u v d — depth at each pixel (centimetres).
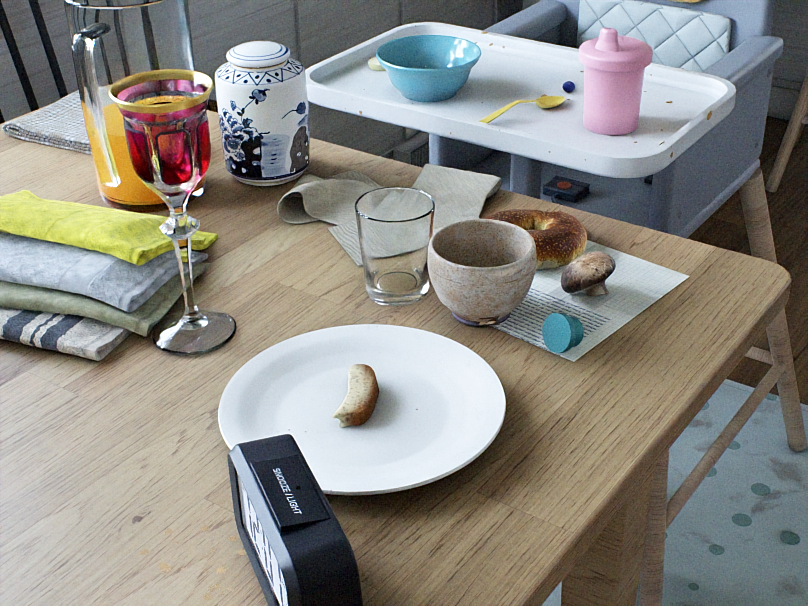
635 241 110.2
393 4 274.4
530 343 95.4
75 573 73.7
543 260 104.3
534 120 132.7
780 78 327.4
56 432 86.4
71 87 203.1
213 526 77.2
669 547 182.6
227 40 231.8
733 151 157.6
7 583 73.1
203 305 101.6
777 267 105.4
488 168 167.7
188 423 87.0
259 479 68.7
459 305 95.5
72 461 83.4
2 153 131.0
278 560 63.9
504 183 163.3
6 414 88.4
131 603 71.4
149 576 73.4
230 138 119.6
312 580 63.2
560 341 93.0
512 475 81.1
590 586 114.1
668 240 110.2
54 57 187.5
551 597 174.0
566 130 130.1
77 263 99.9
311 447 83.0
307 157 123.0
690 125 125.9
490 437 81.6
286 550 64.0
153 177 87.4
